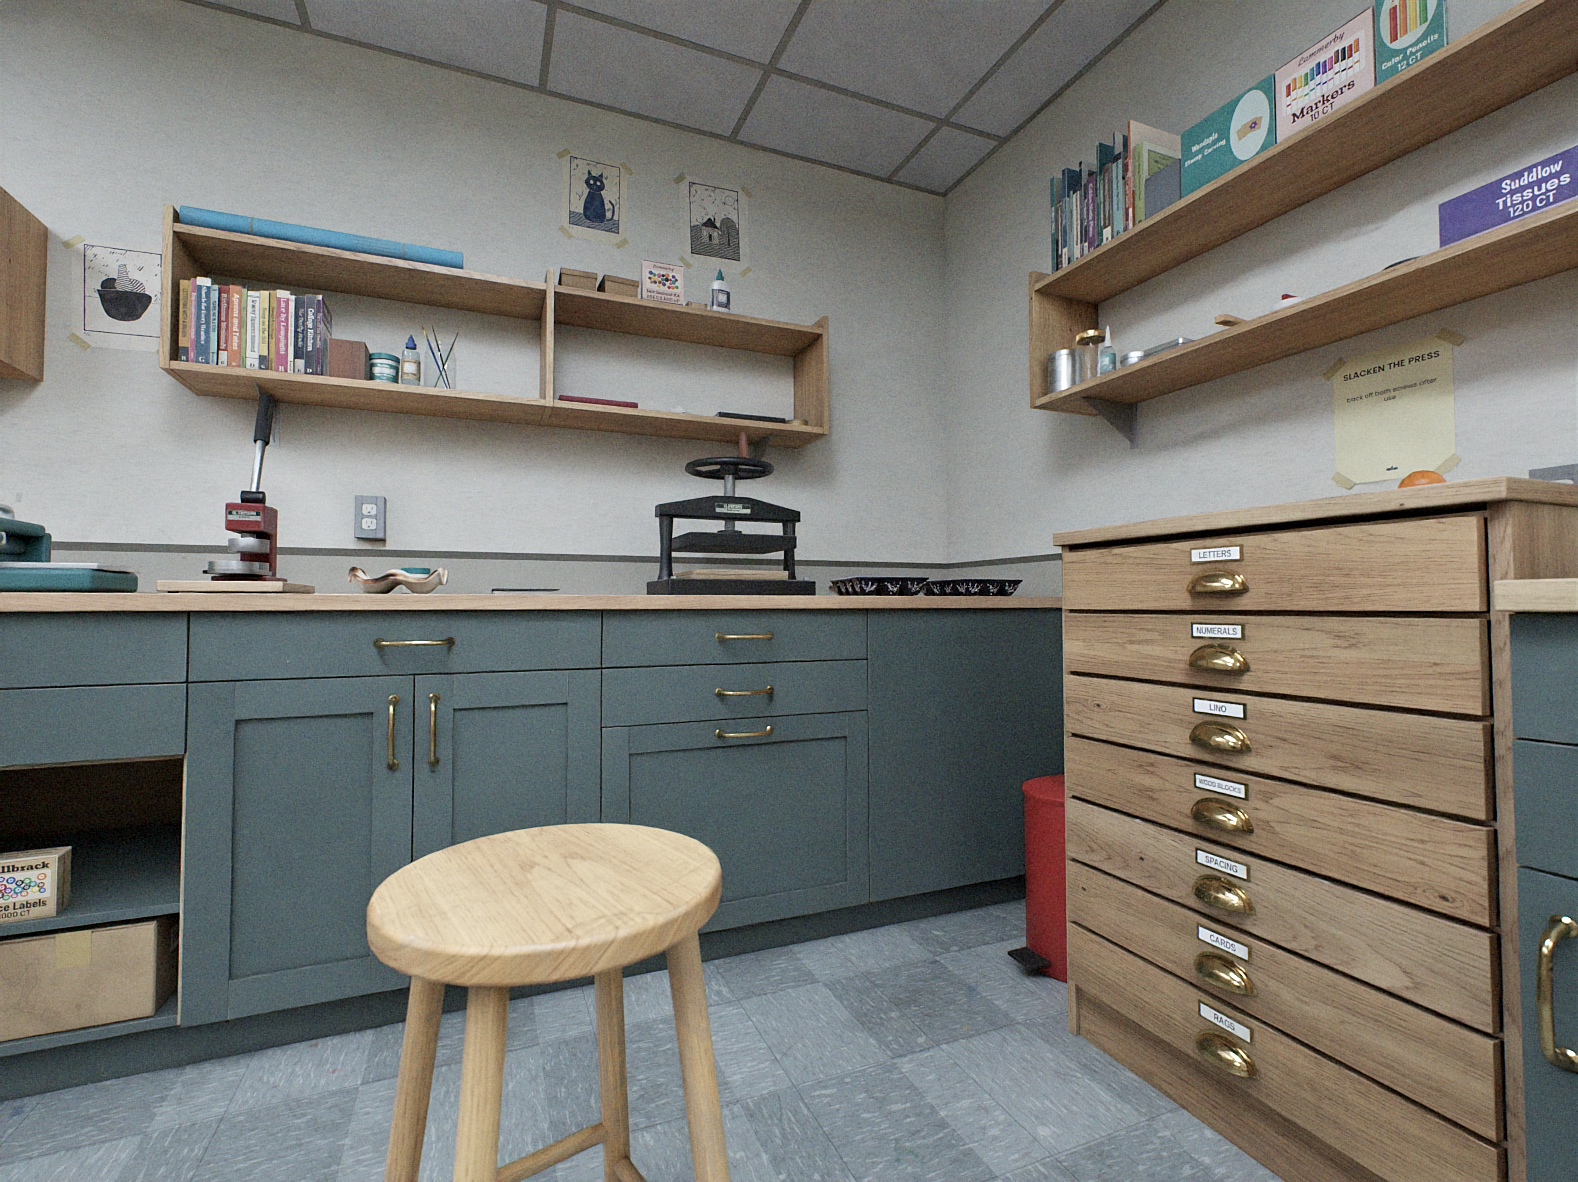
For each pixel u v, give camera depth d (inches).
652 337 91.66
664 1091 50.07
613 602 62.36
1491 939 32.96
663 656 64.78
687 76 84.62
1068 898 56.28
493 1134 21.67
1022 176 93.78
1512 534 32.88
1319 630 39.67
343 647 55.27
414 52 80.84
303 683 54.21
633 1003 61.16
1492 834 33.24
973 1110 48.13
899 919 76.48
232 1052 54.12
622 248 90.52
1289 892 40.99
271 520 62.43
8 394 67.79
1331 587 39.13
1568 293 46.52
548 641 61.03
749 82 85.64
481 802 58.96
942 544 107.71
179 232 65.71
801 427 88.98
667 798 64.86
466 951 21.25
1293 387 62.22
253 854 52.96
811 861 70.11
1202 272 70.19
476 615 58.94
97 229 70.67
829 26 77.37
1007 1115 47.65
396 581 58.69
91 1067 50.99
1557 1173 27.91
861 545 102.41
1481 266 45.89
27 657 48.24
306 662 54.31
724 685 66.90
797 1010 60.06
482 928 22.53
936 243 108.88
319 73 78.34
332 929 54.72
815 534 99.68
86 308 70.13
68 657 49.04
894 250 105.97
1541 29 42.80
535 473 85.74
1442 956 34.48
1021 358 93.61
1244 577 43.59
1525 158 48.50
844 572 101.24
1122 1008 51.49
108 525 70.34
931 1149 44.69
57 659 48.82
